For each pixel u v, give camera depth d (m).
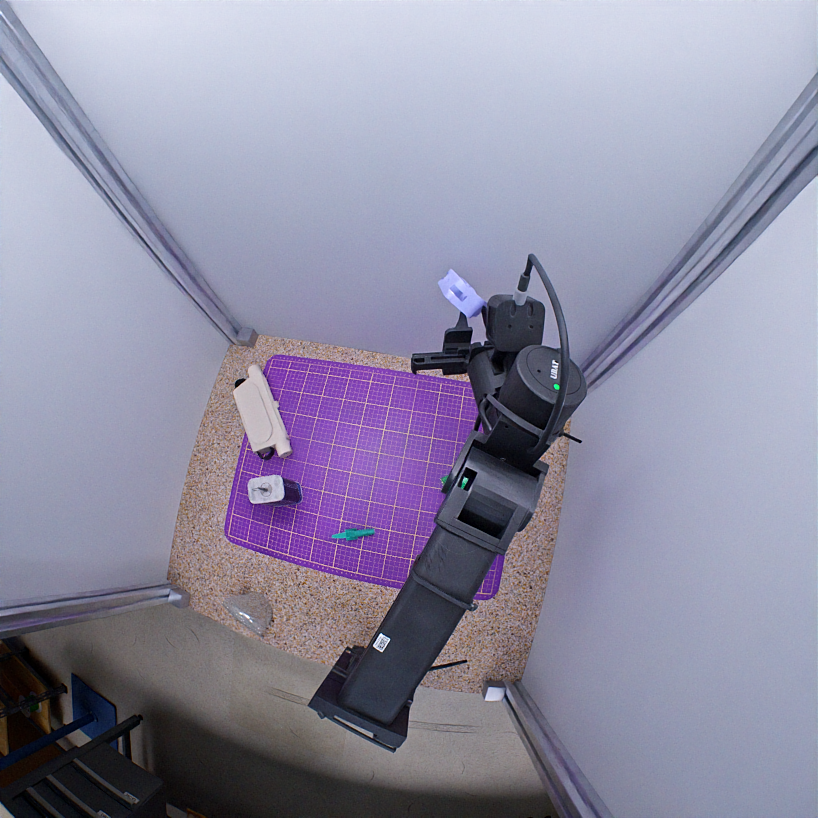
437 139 0.264
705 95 0.128
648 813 0.125
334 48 0.172
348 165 0.310
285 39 0.159
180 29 0.127
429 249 0.431
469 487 0.260
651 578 0.312
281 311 0.666
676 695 0.188
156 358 0.534
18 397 0.241
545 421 0.250
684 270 0.290
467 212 0.355
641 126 0.184
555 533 0.657
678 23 0.089
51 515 0.304
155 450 0.570
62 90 0.136
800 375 0.156
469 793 0.968
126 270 0.397
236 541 0.645
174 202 0.364
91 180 0.253
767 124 0.118
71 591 0.324
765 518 0.173
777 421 0.179
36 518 0.274
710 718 0.138
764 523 0.173
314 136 0.272
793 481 0.152
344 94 0.221
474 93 0.206
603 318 0.473
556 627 0.512
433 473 0.694
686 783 0.117
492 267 0.439
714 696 0.147
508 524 0.244
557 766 0.259
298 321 0.698
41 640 1.049
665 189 0.234
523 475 0.265
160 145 0.258
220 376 0.762
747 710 0.111
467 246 0.411
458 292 0.445
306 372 0.759
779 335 0.180
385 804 0.942
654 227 0.285
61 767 0.425
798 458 0.151
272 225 0.419
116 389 0.440
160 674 1.118
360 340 0.734
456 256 0.434
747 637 0.147
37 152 0.162
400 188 0.337
